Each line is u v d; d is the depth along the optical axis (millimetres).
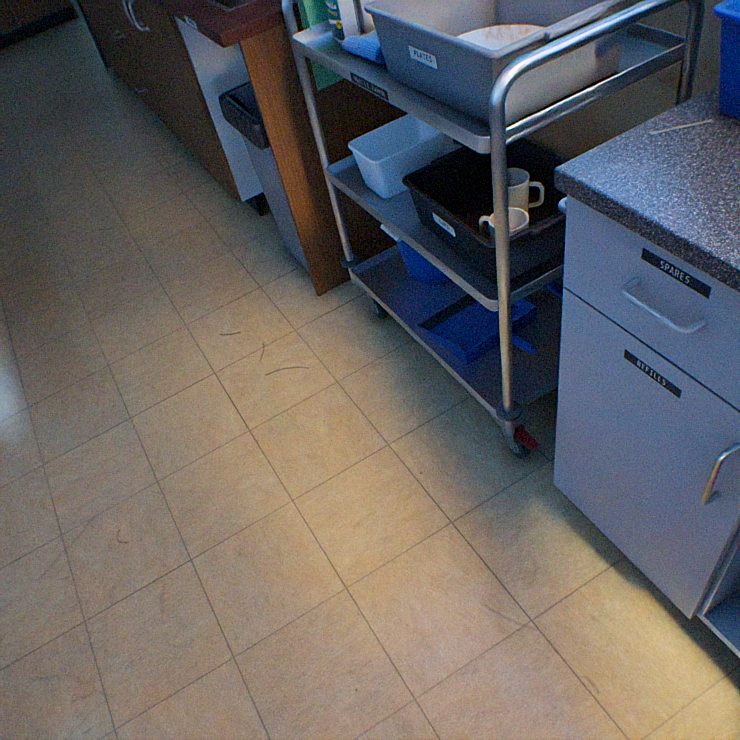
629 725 1230
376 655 1420
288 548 1640
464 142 1089
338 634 1468
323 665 1429
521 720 1276
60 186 3274
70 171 3367
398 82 1300
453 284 1925
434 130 1652
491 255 1294
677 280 826
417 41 1148
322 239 2131
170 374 2160
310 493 1735
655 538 1199
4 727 1478
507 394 1470
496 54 981
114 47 3475
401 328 2077
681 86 1157
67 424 2105
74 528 1820
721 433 895
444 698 1333
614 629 1351
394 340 2048
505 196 1098
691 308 829
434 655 1394
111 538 1771
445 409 1827
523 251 1319
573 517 1536
